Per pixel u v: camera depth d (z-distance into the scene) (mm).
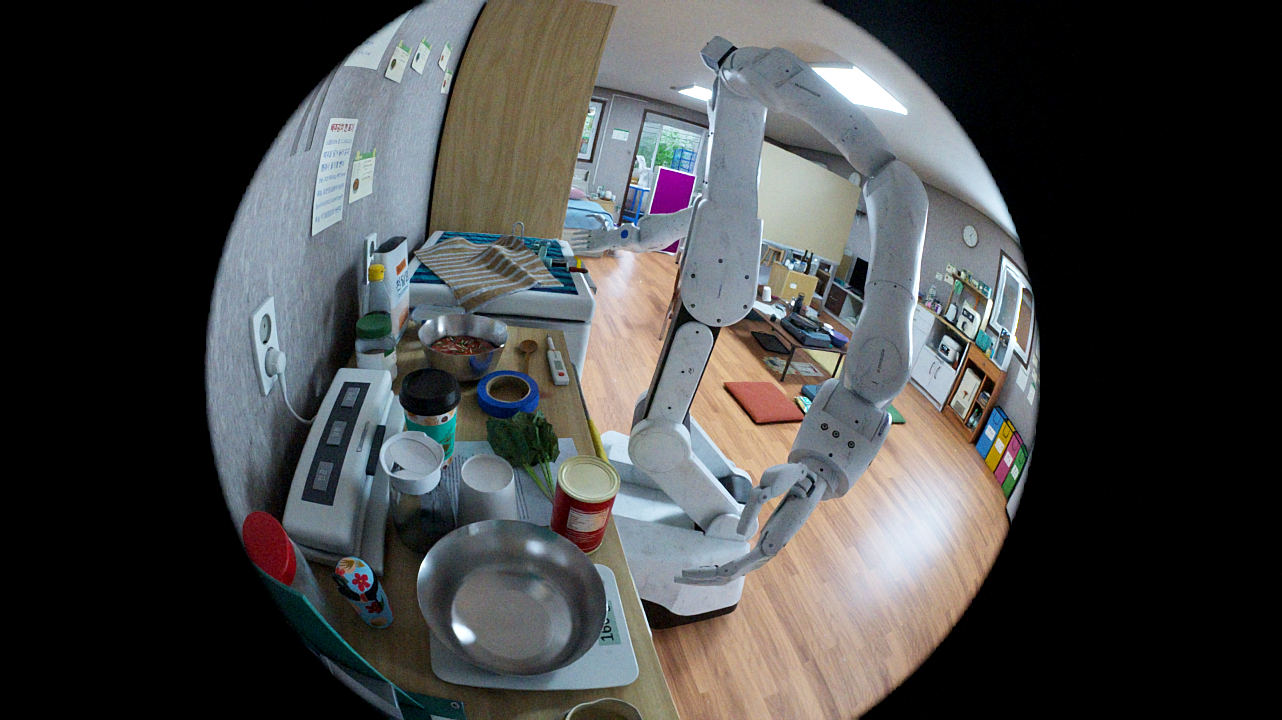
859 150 459
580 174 6073
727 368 2964
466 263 1126
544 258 1213
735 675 1014
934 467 2343
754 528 1102
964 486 2170
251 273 298
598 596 361
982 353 2716
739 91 589
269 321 373
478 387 715
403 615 344
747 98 615
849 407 399
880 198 453
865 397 392
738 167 726
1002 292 2600
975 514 1860
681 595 1057
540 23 1128
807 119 490
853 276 4893
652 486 1336
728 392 2656
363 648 275
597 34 1216
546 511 547
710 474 1052
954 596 1197
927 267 3825
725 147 707
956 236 3244
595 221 4554
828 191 4057
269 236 329
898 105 1634
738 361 3116
